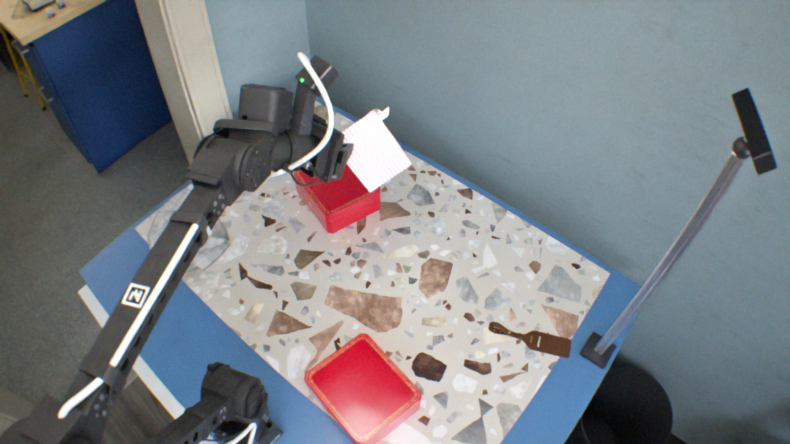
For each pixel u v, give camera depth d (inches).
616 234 45.88
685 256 41.32
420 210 45.21
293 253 41.91
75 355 67.10
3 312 70.37
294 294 39.48
